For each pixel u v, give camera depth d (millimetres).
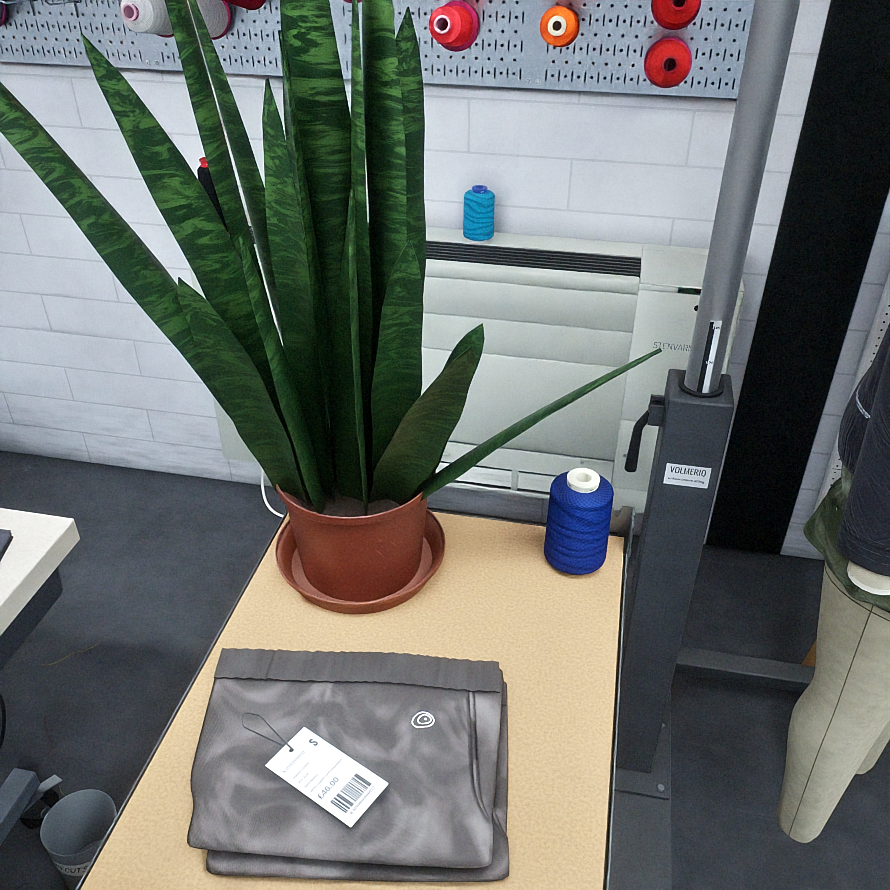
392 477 831
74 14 1831
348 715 749
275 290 822
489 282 1791
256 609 893
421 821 663
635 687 1477
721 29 1602
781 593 2165
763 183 1760
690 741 1815
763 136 965
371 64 666
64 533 1206
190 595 2159
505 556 958
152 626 2075
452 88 1780
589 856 679
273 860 659
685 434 1175
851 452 1008
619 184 1821
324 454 834
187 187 684
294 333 757
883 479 818
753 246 1837
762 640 2040
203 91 688
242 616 885
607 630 870
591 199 1851
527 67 1708
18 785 1575
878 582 868
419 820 664
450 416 756
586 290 1758
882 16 1557
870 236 1776
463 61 1726
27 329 2369
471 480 2095
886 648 1077
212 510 2427
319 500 832
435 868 654
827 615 1136
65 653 2008
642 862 1473
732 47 1615
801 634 2055
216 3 1718
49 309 2312
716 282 1069
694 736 1825
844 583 1071
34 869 1592
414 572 921
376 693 767
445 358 1915
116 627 2073
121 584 2190
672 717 1864
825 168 1720
